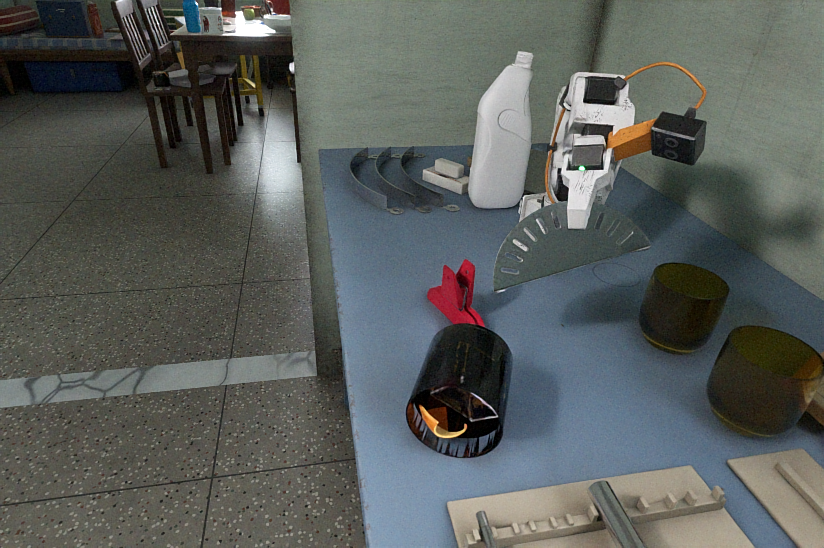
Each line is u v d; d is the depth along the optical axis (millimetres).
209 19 2593
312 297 1461
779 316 664
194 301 1925
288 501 1240
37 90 4483
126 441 1373
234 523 1188
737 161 853
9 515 1185
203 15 2587
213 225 2457
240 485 1272
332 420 1460
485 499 419
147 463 1317
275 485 1276
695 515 413
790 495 432
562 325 631
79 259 2151
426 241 804
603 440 481
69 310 1851
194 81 2744
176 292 1971
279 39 2676
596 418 504
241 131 3736
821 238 722
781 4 757
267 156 3304
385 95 1211
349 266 732
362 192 929
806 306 686
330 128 1227
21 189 2733
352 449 1377
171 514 1201
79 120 3825
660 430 494
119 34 4484
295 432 1419
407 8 1126
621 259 777
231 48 2710
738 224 860
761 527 412
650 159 1069
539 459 460
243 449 1364
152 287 1994
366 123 1237
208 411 1472
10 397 1491
